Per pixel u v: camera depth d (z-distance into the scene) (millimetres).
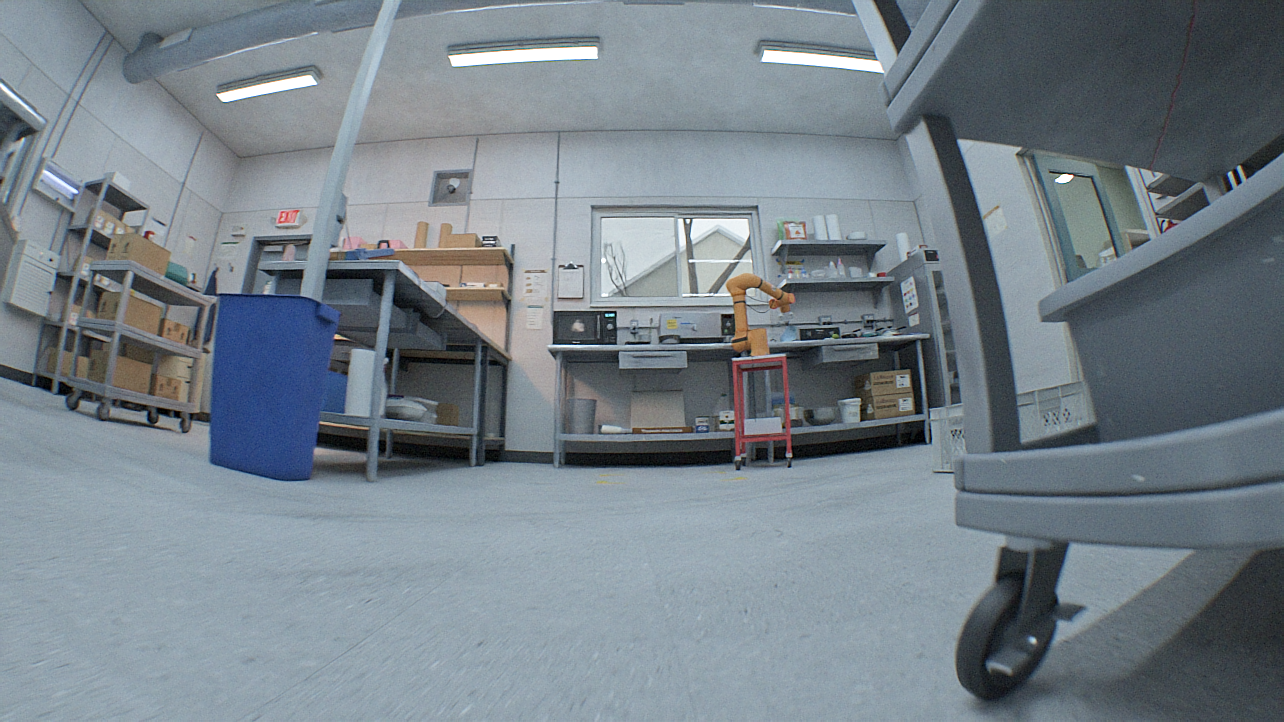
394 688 281
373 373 1837
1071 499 169
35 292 2253
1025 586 197
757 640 393
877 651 313
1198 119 254
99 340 2930
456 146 4980
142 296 3649
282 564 537
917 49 334
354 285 2052
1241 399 90
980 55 282
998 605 199
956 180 337
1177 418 136
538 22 3547
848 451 3720
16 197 2125
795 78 4028
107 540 383
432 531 940
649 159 4801
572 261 4466
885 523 847
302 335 1484
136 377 1987
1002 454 241
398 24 3481
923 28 320
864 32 3390
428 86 4234
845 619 406
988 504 241
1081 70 264
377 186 4870
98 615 214
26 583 184
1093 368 213
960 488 278
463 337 3356
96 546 349
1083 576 291
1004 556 232
